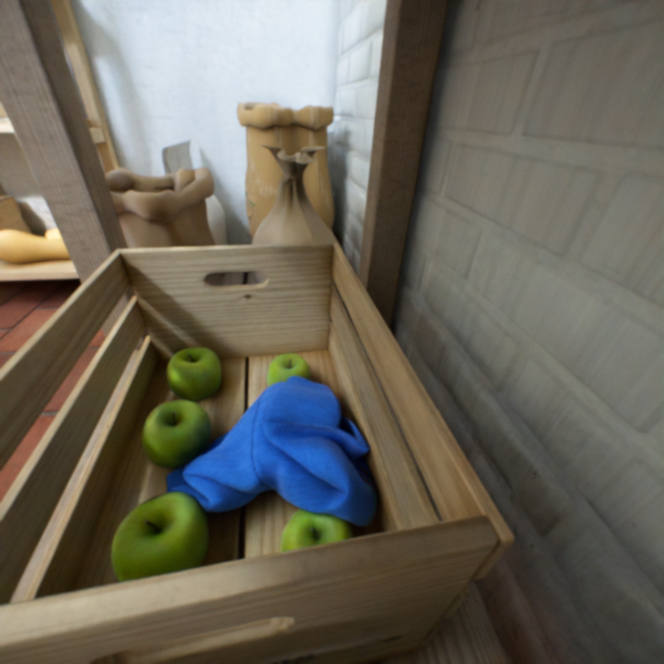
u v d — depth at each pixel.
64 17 0.861
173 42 0.956
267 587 0.129
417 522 0.236
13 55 0.335
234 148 1.132
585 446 0.241
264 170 0.893
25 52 0.335
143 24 0.925
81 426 0.302
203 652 0.158
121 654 0.153
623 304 0.212
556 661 0.283
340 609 0.158
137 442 0.398
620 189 0.207
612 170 0.214
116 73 0.976
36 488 0.242
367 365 0.350
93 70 0.965
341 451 0.319
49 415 0.677
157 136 1.080
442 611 0.199
